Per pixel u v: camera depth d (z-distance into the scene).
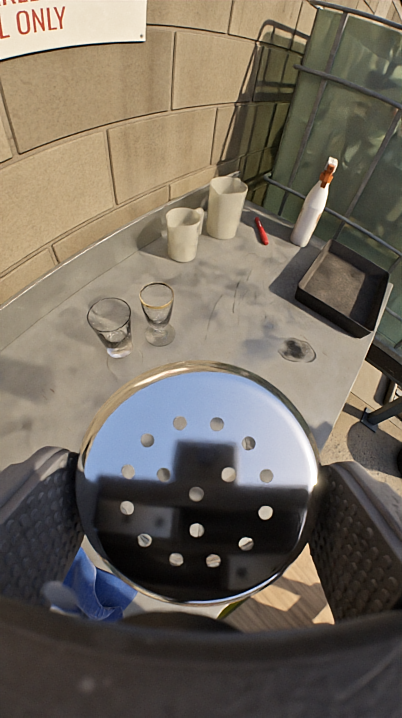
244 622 0.421
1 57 0.198
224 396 0.071
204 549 0.063
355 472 0.068
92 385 0.485
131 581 0.060
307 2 0.461
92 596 0.290
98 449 0.068
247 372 0.079
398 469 1.386
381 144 0.582
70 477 0.074
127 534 0.063
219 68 0.507
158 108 0.488
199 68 0.470
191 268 0.668
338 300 0.680
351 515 0.060
